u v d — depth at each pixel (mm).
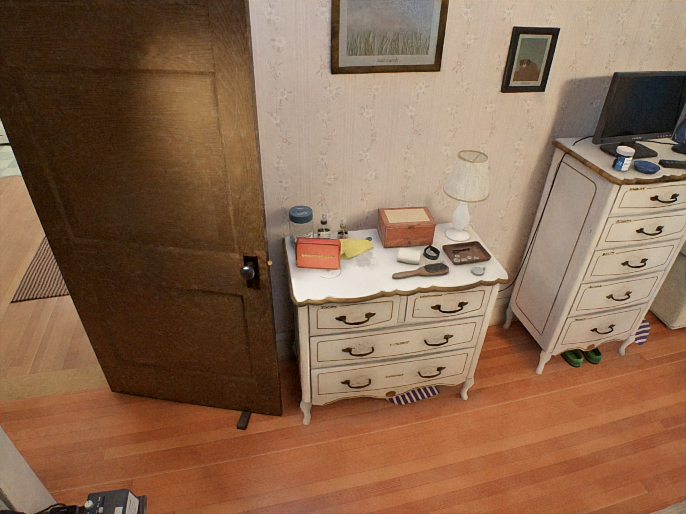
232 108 1274
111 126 1355
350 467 1906
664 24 1821
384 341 1832
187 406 2131
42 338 2450
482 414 2138
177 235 1563
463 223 1901
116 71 1261
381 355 1878
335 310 1685
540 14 1677
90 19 1176
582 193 1888
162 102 1292
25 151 1441
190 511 1730
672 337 2582
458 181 1772
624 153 1674
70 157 1436
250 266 1550
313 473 1880
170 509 1733
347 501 1786
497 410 2158
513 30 1683
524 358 2435
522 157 2037
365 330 1793
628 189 1737
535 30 1687
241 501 1772
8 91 1325
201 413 2102
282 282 2110
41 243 3188
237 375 1973
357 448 1980
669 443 2010
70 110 1341
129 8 1149
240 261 1589
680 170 1756
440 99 1782
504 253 2357
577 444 2009
